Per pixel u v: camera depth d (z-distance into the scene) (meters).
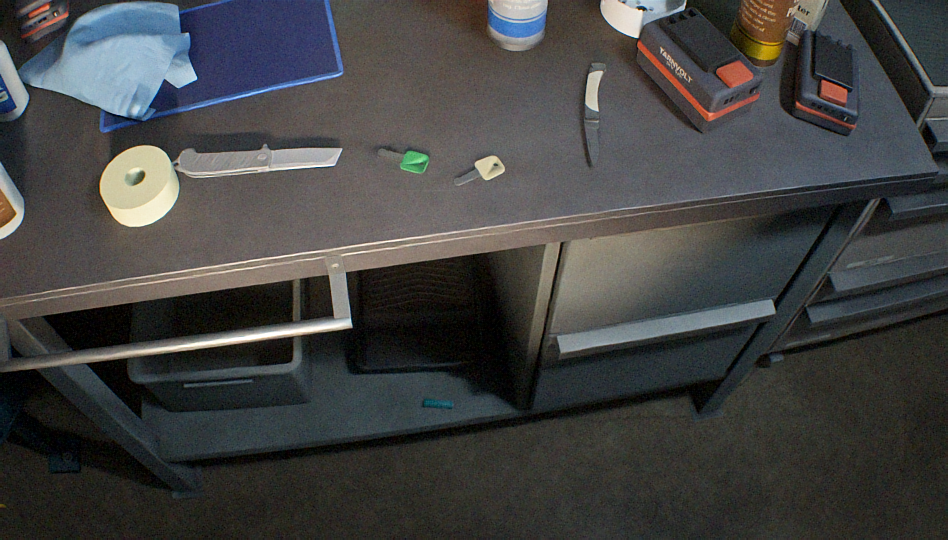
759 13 0.779
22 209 0.729
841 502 1.460
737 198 0.761
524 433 1.556
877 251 1.173
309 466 1.514
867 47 0.887
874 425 1.549
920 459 1.497
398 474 1.509
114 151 0.780
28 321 0.849
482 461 1.525
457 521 1.461
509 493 1.491
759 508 1.464
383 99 0.814
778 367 1.629
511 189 0.754
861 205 0.923
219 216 0.736
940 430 1.530
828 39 0.814
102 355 0.716
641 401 1.592
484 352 1.408
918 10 0.903
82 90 0.800
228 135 0.789
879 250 1.171
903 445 1.519
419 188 0.754
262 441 1.314
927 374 1.609
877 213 1.057
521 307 1.144
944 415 1.550
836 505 1.457
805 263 1.047
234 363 1.385
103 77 0.800
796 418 1.565
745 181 0.764
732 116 0.793
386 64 0.841
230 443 1.310
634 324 1.080
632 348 1.160
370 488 1.493
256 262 0.714
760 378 1.616
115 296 0.720
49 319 1.669
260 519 1.453
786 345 1.463
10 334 0.839
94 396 1.036
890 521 1.426
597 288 0.969
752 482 1.494
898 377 1.608
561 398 1.292
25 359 0.708
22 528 1.396
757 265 0.996
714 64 0.753
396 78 0.830
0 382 1.202
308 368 1.343
